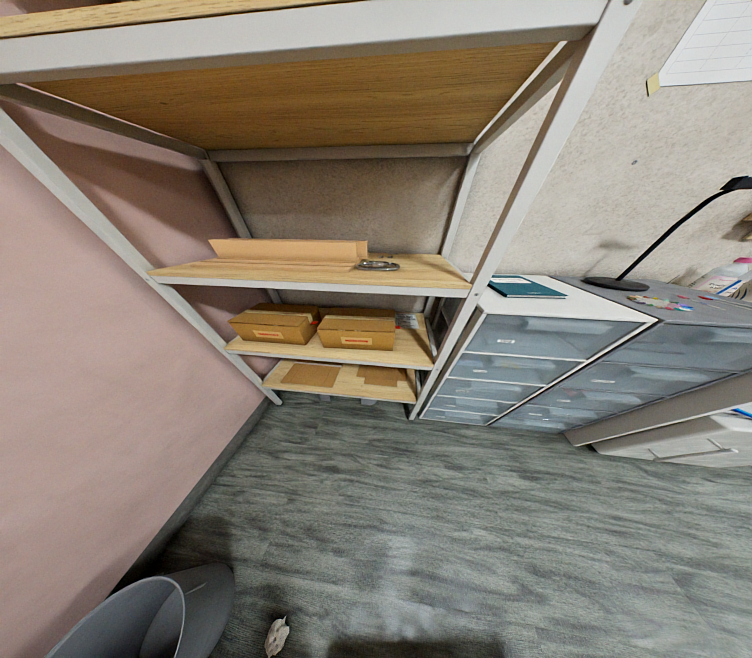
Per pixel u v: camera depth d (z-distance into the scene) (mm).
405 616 476
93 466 406
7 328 298
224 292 668
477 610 484
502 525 620
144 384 476
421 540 590
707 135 403
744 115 380
